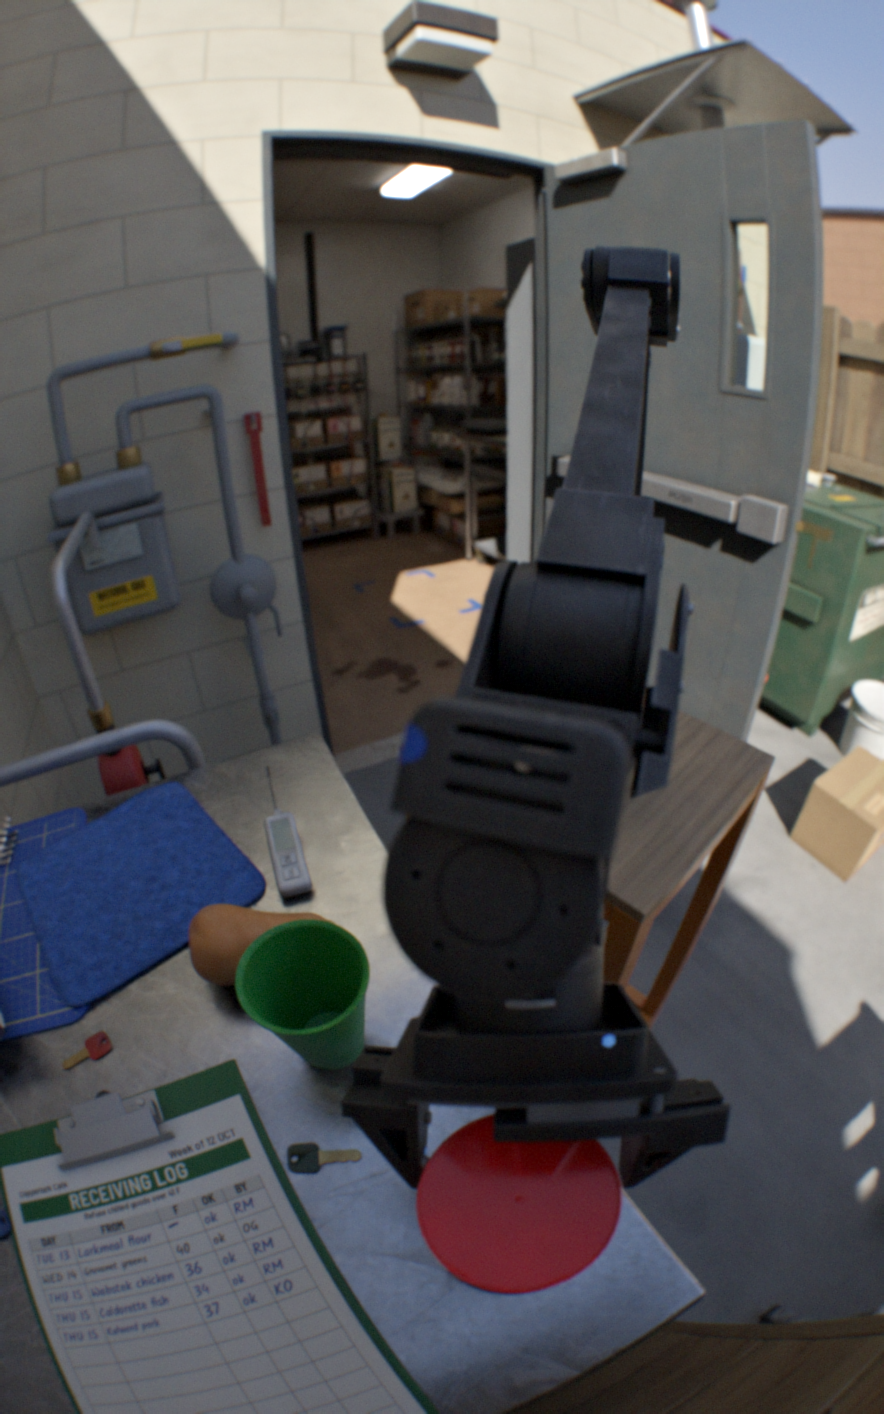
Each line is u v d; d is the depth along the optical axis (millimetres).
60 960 405
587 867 131
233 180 936
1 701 1056
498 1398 151
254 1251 231
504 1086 167
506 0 785
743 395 1107
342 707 2389
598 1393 192
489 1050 174
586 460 252
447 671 2616
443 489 3922
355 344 3984
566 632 197
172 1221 239
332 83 855
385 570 3818
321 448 4318
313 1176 284
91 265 900
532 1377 163
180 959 429
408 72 899
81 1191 241
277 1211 257
